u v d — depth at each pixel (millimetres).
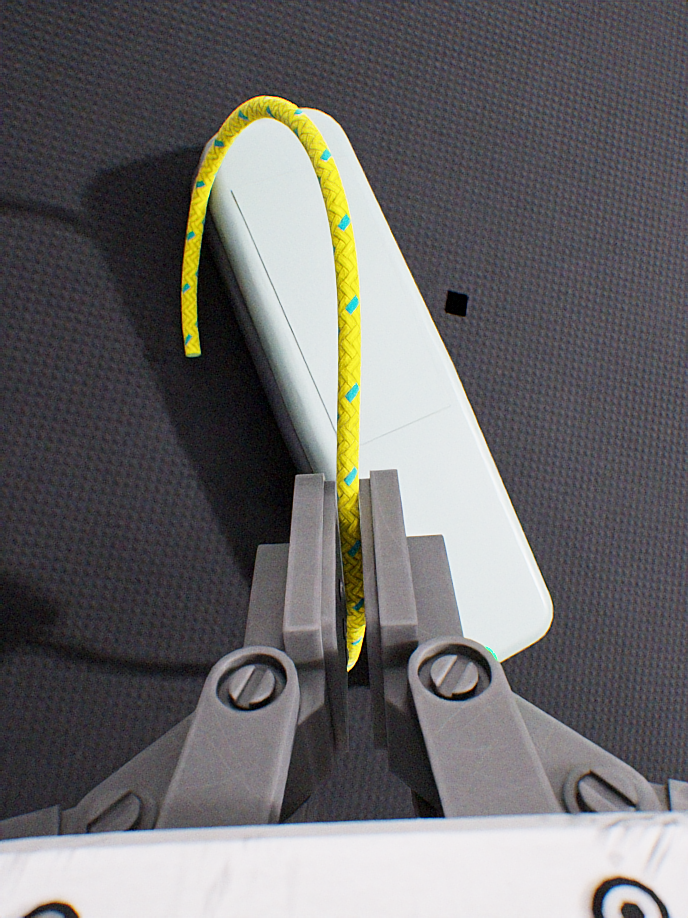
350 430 119
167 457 188
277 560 120
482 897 54
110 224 191
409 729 94
